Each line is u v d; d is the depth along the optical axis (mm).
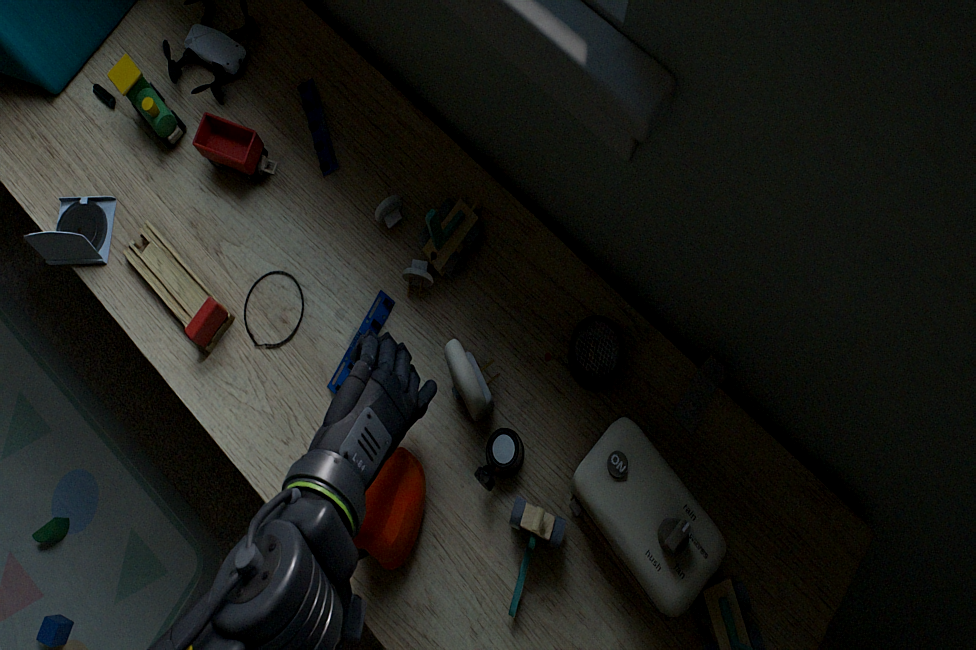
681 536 483
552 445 617
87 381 1336
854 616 862
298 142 710
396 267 669
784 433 623
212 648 377
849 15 274
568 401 625
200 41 728
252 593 382
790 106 333
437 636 587
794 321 472
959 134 274
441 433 628
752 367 576
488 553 600
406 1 587
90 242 695
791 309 464
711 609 557
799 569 576
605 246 634
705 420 611
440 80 655
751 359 566
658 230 531
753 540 584
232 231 693
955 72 257
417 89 722
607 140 465
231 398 652
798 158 355
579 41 390
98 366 1341
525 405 627
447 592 595
